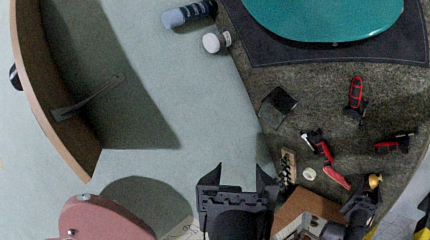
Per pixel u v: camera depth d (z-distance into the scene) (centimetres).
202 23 44.1
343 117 30.1
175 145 46.1
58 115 17.8
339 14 15.2
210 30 45.9
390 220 71.3
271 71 41.7
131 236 28.1
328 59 25.7
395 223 62.6
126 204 39.7
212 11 39.4
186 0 39.8
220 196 17.8
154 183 44.0
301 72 33.9
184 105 45.7
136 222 29.7
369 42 15.9
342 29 16.6
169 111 43.6
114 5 29.5
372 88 20.2
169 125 44.2
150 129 41.5
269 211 17.4
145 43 36.8
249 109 59.2
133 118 38.6
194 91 46.7
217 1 38.3
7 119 15.3
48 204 24.4
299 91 37.8
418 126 11.6
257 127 63.0
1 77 11.5
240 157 60.7
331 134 35.9
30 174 21.1
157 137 42.9
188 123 47.3
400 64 12.1
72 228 19.8
